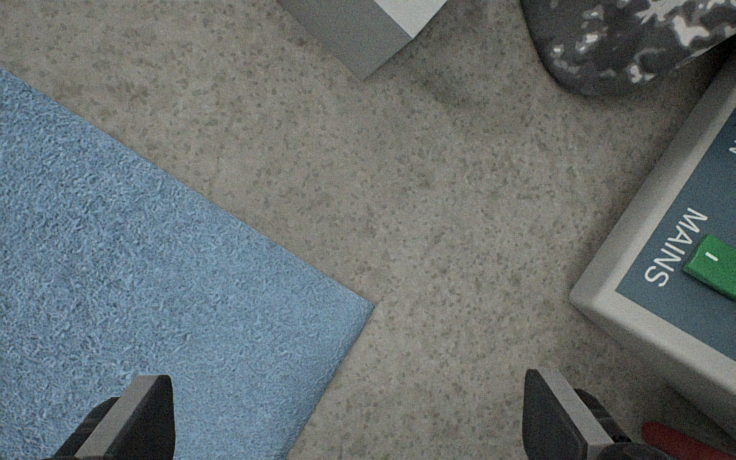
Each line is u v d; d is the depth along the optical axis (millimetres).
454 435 251
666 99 277
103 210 211
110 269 212
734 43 287
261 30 226
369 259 240
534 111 258
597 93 248
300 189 232
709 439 287
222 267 223
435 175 247
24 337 206
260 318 227
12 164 203
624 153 271
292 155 230
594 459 119
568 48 253
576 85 250
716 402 245
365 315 238
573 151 264
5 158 203
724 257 229
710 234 231
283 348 229
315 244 234
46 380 208
